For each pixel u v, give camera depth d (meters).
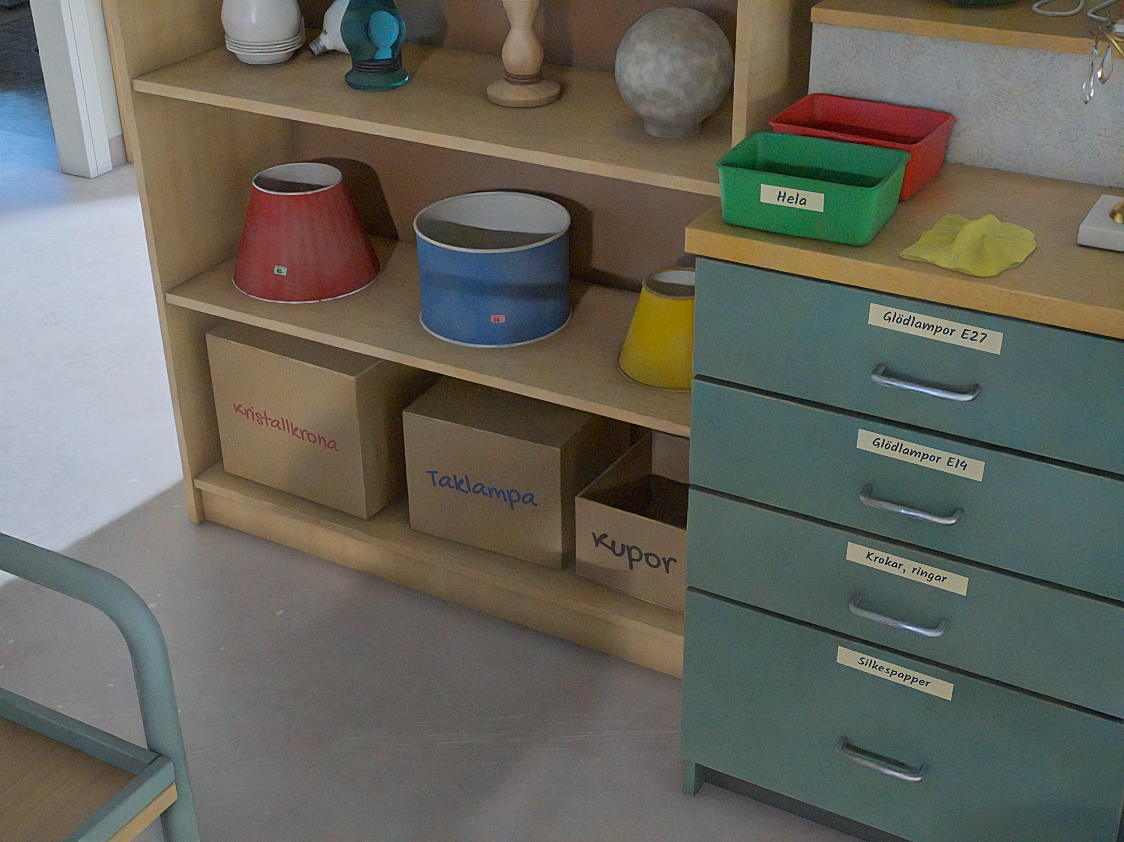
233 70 2.529
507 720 2.404
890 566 1.872
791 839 2.172
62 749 1.125
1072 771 1.870
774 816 2.213
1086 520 1.714
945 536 1.815
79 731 1.112
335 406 2.643
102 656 2.563
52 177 4.588
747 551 1.973
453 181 2.747
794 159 1.859
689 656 2.103
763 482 1.913
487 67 2.523
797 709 2.047
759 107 2.002
